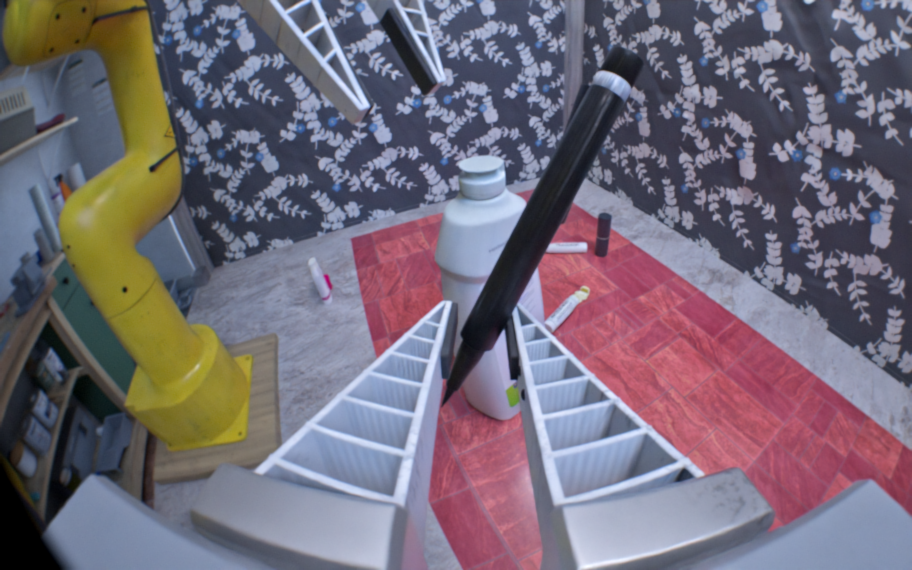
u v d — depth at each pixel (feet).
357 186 2.009
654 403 1.081
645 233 2.049
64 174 2.248
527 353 0.274
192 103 1.207
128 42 0.455
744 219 1.617
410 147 2.094
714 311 1.461
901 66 0.745
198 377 0.699
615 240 1.977
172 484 0.525
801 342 1.247
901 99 0.789
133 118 0.569
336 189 1.939
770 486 0.742
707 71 1.554
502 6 1.963
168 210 0.737
